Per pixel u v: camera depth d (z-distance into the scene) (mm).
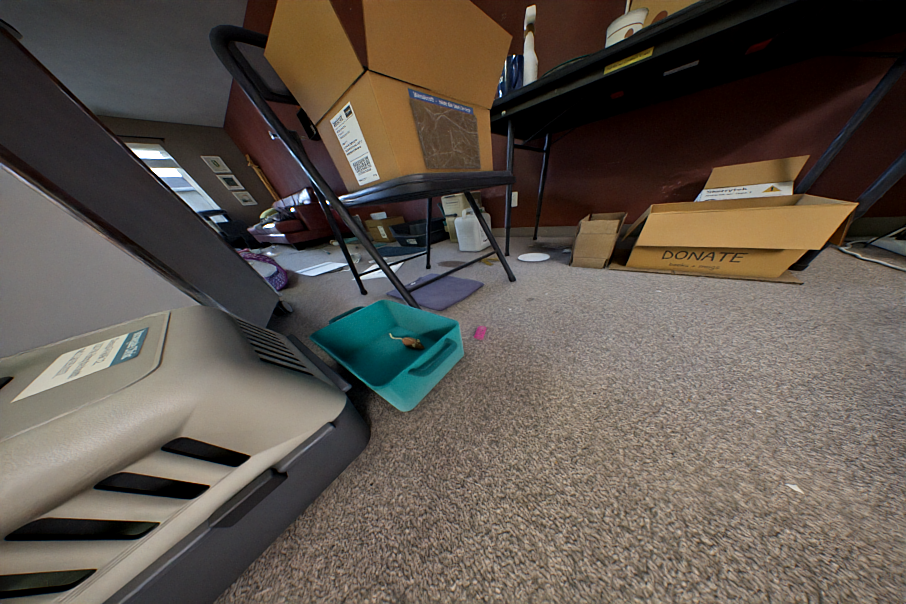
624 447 256
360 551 207
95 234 292
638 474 231
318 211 2442
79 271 300
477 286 740
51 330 313
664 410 289
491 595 174
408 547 205
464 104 378
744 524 190
